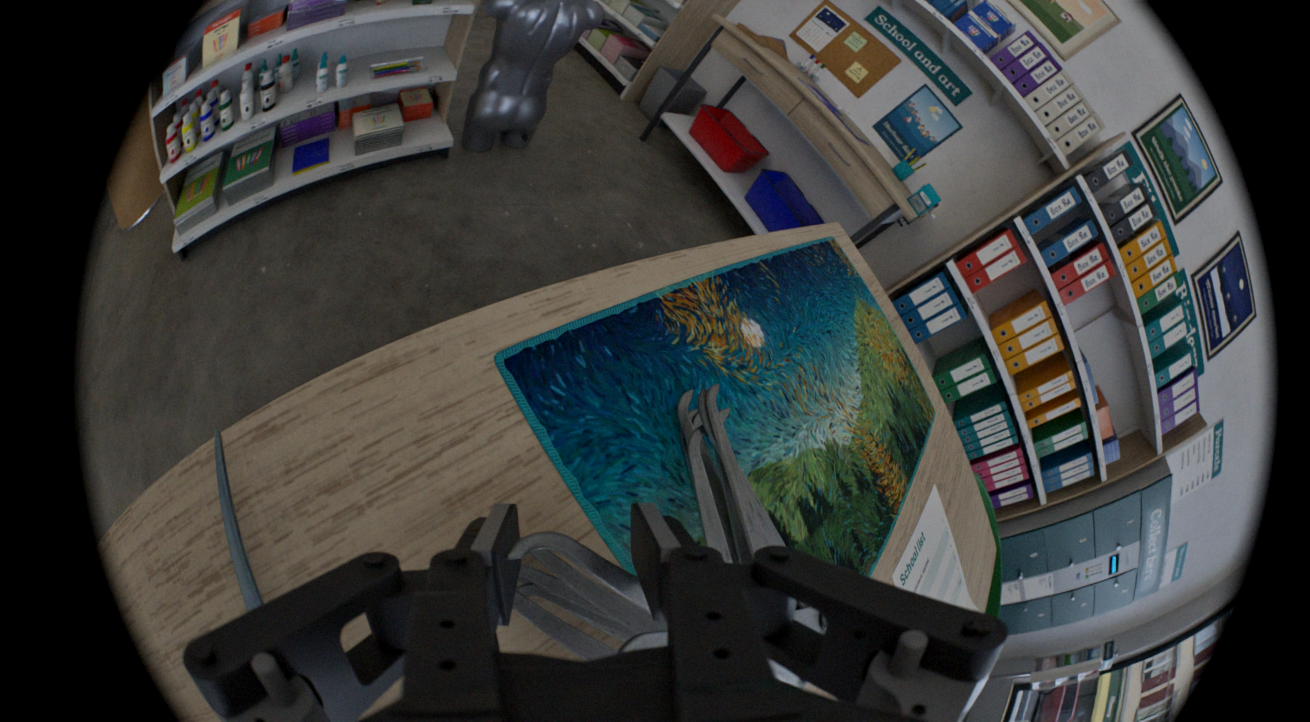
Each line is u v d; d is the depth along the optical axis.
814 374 0.271
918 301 1.493
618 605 0.127
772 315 0.270
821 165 1.844
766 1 1.474
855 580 0.064
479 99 1.095
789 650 0.068
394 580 0.054
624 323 0.196
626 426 0.174
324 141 0.787
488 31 1.752
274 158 0.641
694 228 1.881
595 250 1.470
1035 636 1.584
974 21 0.716
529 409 0.153
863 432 0.281
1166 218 0.472
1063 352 1.217
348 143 0.872
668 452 0.181
